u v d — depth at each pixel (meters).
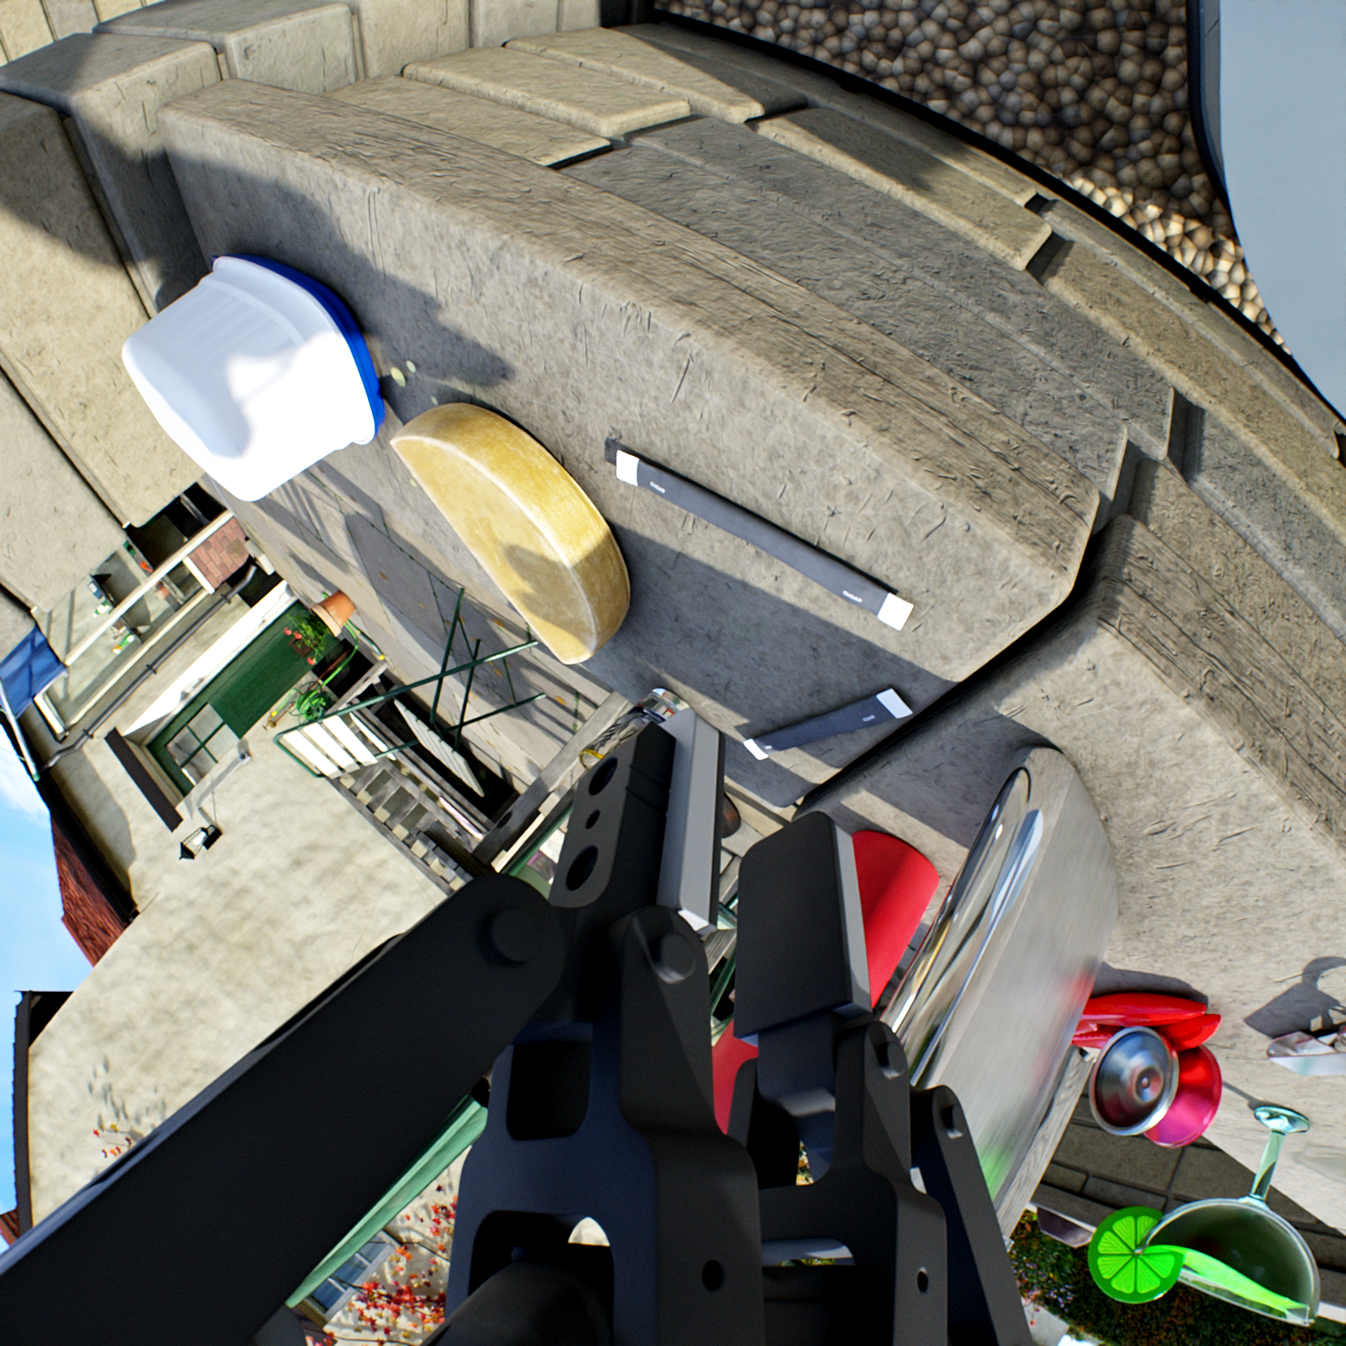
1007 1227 0.745
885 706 0.219
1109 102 0.288
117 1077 3.261
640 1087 0.051
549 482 0.233
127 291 0.288
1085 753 0.172
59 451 0.312
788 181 0.283
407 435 0.241
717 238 0.231
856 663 0.220
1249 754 0.133
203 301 0.246
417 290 0.216
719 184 0.257
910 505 0.158
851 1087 0.072
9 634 0.340
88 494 0.349
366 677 4.250
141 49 0.216
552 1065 0.066
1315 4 0.076
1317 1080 0.183
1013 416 0.210
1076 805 0.173
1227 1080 0.237
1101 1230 0.240
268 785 4.379
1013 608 0.158
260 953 3.873
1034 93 0.315
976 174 0.356
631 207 0.189
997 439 0.163
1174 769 0.151
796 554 0.191
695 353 0.166
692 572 0.244
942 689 0.201
